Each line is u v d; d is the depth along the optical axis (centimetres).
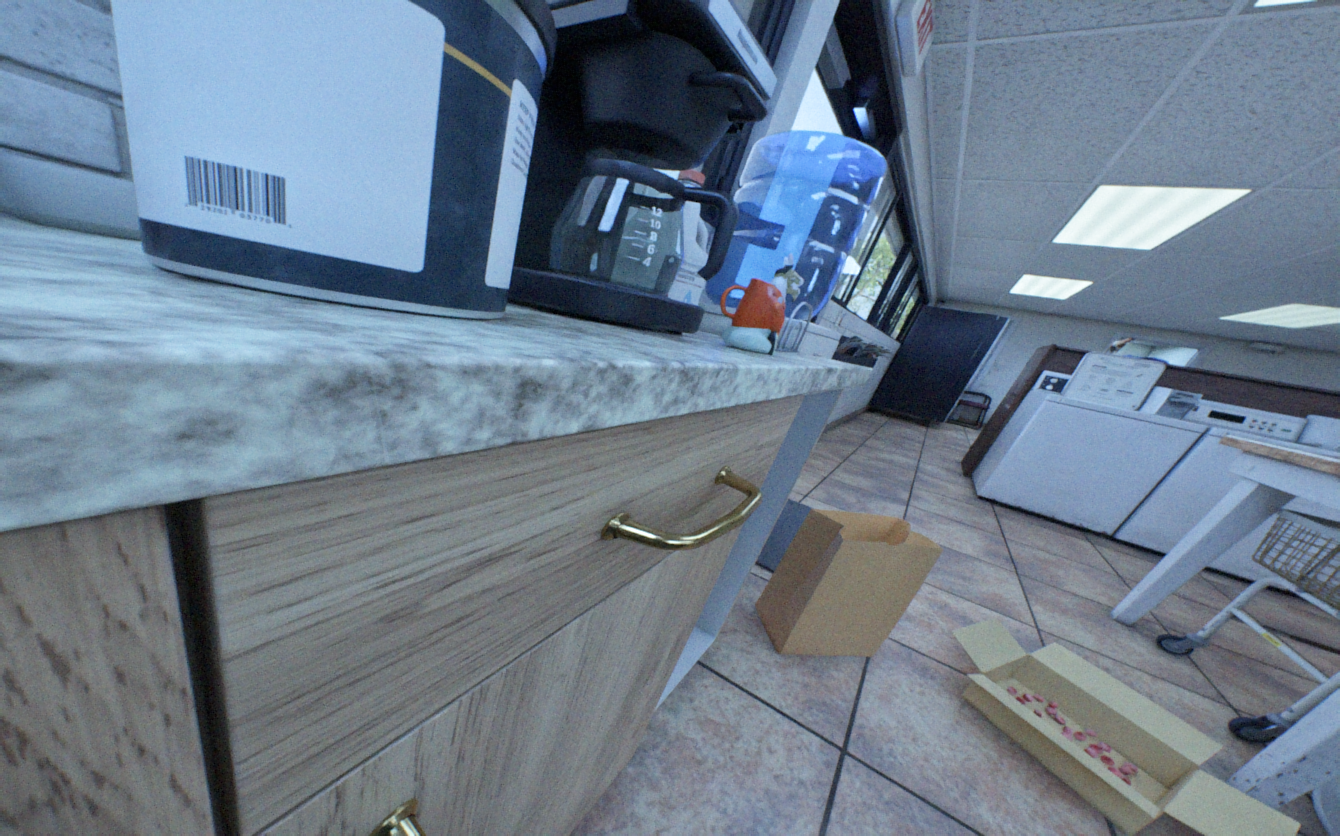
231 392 7.1
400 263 15.4
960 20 135.5
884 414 588.9
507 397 11.8
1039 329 613.6
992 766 85.5
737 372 24.3
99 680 8.0
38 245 14.8
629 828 63.2
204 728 12.0
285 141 12.7
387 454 9.8
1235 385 251.0
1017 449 255.1
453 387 10.3
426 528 12.5
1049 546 213.6
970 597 148.9
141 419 6.4
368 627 12.5
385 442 9.6
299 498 9.3
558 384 13.2
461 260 17.0
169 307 9.2
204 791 10.9
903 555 98.7
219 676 10.0
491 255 18.3
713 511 36.4
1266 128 155.2
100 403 6.0
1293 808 89.9
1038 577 175.8
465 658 17.3
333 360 8.1
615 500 21.2
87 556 7.1
